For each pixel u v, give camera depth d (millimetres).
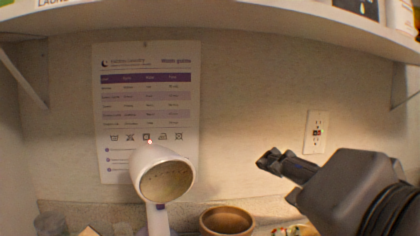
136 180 346
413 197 99
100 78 462
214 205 573
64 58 446
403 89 584
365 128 597
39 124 476
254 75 512
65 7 214
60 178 519
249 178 583
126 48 453
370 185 118
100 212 540
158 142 516
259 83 519
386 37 265
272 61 508
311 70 525
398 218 94
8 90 402
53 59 442
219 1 237
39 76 443
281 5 238
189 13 314
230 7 265
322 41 496
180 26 456
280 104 539
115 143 504
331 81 540
